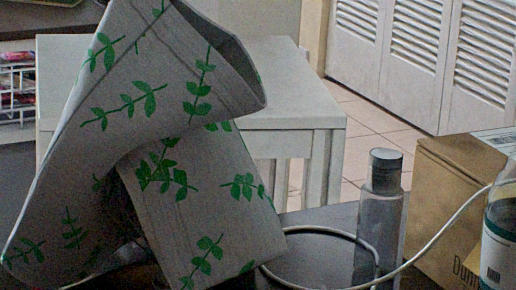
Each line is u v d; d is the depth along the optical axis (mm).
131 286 923
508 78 3525
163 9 794
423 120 3925
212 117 817
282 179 1789
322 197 1483
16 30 1823
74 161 814
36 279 892
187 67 800
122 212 871
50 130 1383
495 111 3594
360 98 4249
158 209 841
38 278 891
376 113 4112
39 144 1387
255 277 951
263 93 827
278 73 1580
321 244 1013
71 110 805
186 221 849
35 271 884
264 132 1432
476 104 3671
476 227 902
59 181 825
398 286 950
